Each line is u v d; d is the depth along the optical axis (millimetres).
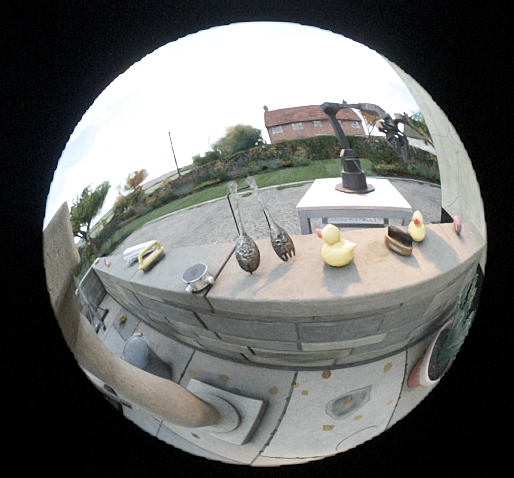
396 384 237
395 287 247
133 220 9121
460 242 163
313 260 403
